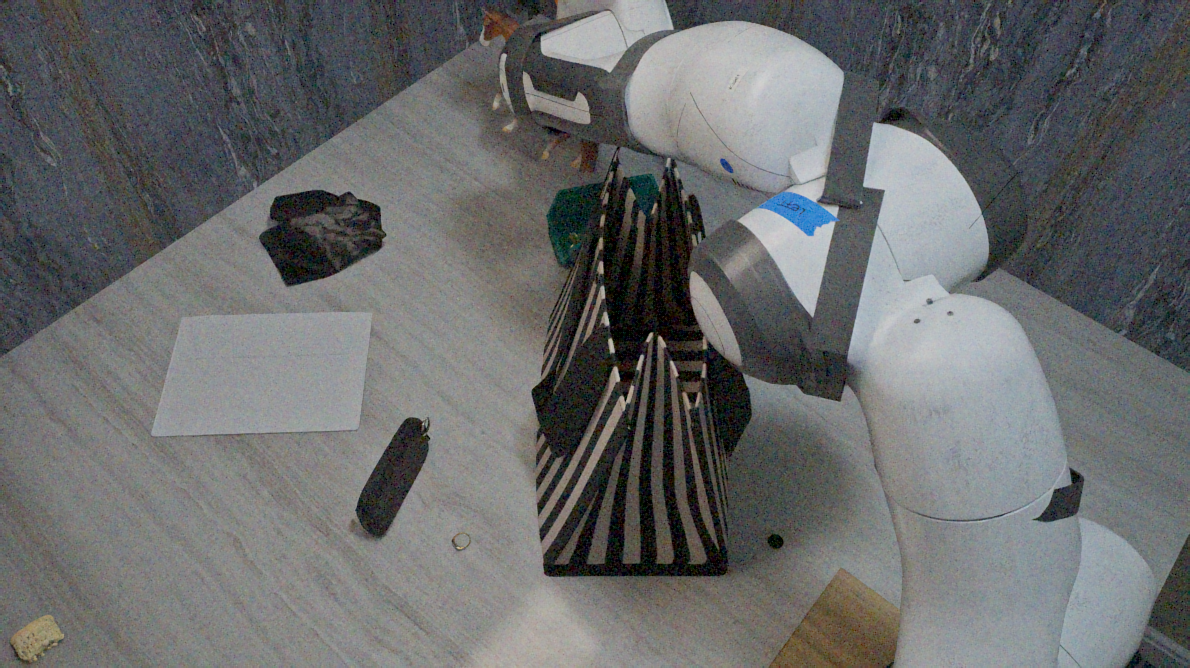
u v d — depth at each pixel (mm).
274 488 1106
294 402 1169
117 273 1281
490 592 1037
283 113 1357
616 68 694
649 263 1017
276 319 1243
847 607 1017
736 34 613
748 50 585
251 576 1042
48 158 1107
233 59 1236
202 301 1268
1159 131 1055
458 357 1222
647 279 1049
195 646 996
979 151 553
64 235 1182
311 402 1170
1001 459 508
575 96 736
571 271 1156
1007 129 1183
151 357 1213
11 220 1114
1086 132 1114
